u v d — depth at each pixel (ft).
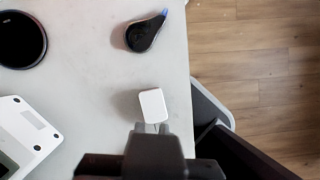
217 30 3.401
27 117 0.909
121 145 1.047
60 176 1.041
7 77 0.958
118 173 0.333
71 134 1.018
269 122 3.693
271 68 3.566
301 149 3.820
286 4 3.445
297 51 3.568
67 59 0.971
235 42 3.453
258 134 3.704
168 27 0.993
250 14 3.414
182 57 1.017
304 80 3.648
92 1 0.948
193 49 3.407
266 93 3.617
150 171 0.255
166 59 1.011
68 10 0.944
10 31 0.911
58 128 1.009
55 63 0.969
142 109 0.949
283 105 3.674
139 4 0.968
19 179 0.904
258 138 3.714
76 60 0.975
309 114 3.742
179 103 1.045
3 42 0.915
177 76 1.027
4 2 0.917
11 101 0.903
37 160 0.829
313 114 3.749
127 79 1.008
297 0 3.452
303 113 3.729
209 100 2.703
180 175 0.259
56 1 0.935
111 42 0.979
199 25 3.366
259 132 3.701
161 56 1.008
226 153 1.971
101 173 0.330
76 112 1.007
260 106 3.638
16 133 0.794
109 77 0.999
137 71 1.007
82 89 0.995
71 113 1.005
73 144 1.025
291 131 3.754
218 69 3.487
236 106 3.599
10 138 0.774
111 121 1.027
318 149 3.851
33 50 0.930
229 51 3.463
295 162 3.844
